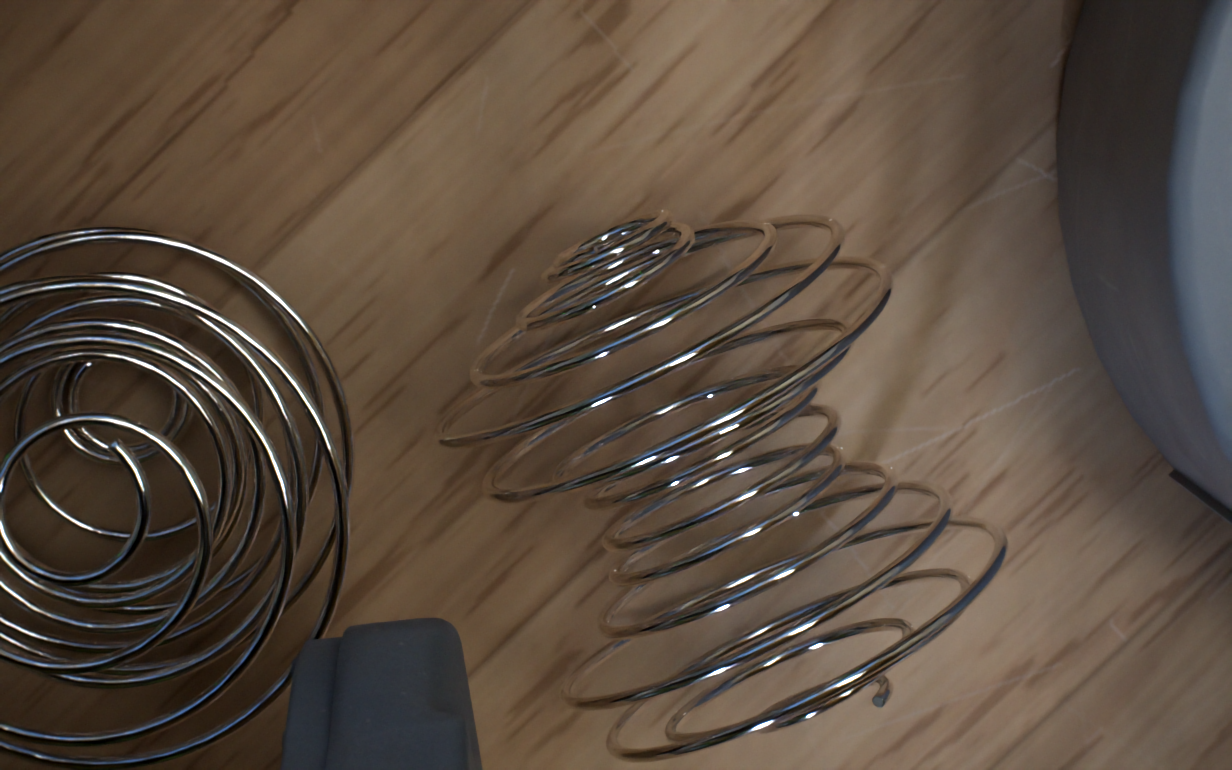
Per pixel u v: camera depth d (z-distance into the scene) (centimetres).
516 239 29.5
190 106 29.1
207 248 27.7
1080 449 30.2
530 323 26.8
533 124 29.3
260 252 29.4
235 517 27.7
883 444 30.0
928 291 29.8
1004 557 27.1
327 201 29.3
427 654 20.9
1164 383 26.8
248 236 29.3
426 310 29.6
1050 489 30.2
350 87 29.2
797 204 29.6
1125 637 30.5
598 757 30.4
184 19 29.0
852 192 29.6
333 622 30.0
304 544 29.8
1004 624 30.4
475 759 22.0
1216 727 30.7
